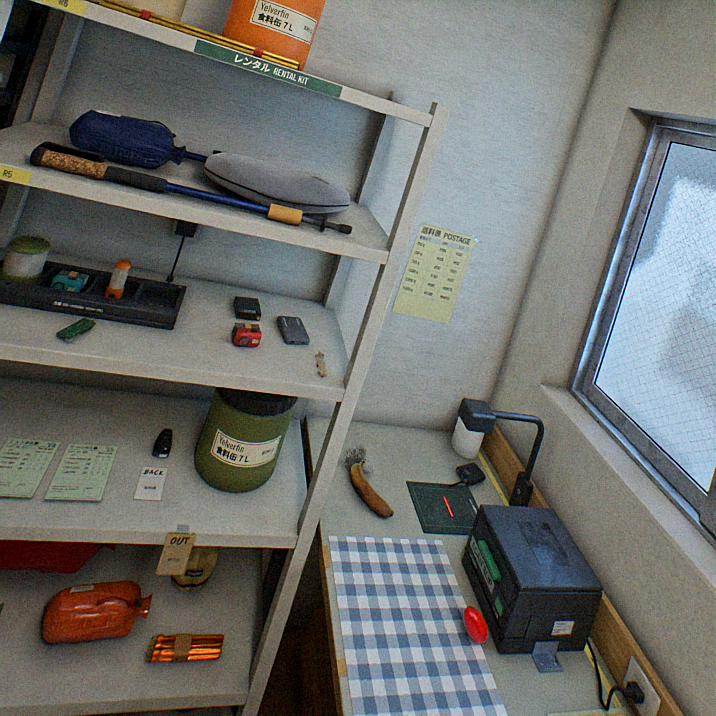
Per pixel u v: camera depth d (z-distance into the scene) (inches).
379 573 40.91
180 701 39.72
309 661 52.14
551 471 51.89
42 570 44.47
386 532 45.08
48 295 38.91
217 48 36.45
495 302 63.75
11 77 45.96
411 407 61.51
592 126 62.33
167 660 41.47
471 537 44.23
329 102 55.41
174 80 50.62
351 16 55.32
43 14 45.54
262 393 44.49
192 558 47.06
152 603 45.40
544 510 46.43
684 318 48.97
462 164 60.78
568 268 58.66
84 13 33.83
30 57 45.71
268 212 39.49
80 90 48.26
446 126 59.74
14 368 48.58
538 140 63.60
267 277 55.02
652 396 49.61
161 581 47.45
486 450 60.73
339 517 45.03
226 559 51.48
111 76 48.93
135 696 38.79
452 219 61.00
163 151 42.01
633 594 40.31
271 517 42.38
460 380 63.21
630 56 59.76
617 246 57.64
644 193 57.82
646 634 38.48
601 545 44.18
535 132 63.38
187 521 39.61
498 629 38.28
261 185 41.51
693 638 35.48
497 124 61.71
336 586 38.70
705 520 40.73
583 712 35.28
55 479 39.42
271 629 41.37
